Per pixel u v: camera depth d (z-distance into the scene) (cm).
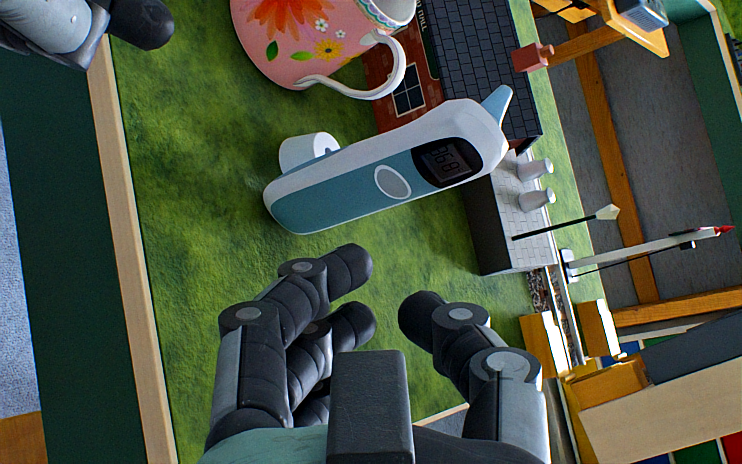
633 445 61.3
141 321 37.5
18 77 44.4
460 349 24.0
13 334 119.1
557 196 82.6
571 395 235.2
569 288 78.7
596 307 77.6
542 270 73.0
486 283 65.0
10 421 48.7
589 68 273.7
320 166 42.5
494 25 55.2
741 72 206.0
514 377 21.8
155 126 40.6
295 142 47.8
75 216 40.9
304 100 51.5
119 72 39.7
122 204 38.5
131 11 26.6
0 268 120.2
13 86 44.7
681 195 262.5
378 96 45.8
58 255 41.9
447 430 205.6
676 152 263.5
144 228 38.3
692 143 260.4
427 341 26.1
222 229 42.5
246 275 43.0
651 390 60.4
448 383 56.4
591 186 281.4
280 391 19.0
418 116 55.6
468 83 53.9
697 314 259.4
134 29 26.9
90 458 40.1
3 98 45.4
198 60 44.5
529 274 71.6
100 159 39.6
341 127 54.1
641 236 262.7
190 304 39.4
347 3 44.2
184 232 40.3
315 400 25.9
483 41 54.8
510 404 20.6
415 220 58.6
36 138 43.2
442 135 37.4
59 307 41.8
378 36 45.5
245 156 45.5
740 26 220.6
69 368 41.2
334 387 13.9
